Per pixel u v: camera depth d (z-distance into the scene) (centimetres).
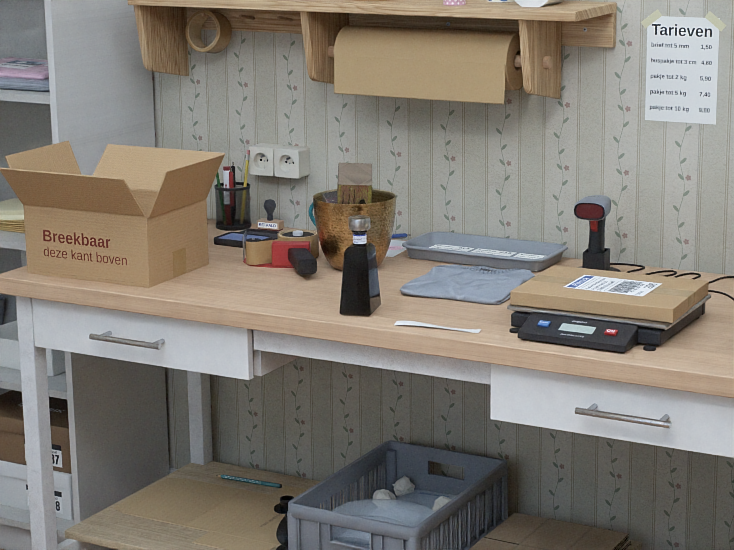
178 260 345.5
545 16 329.2
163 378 419.5
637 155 349.7
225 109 396.4
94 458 398.3
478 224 370.9
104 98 387.4
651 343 291.9
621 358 286.3
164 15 385.9
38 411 354.8
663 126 345.6
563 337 293.2
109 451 403.2
